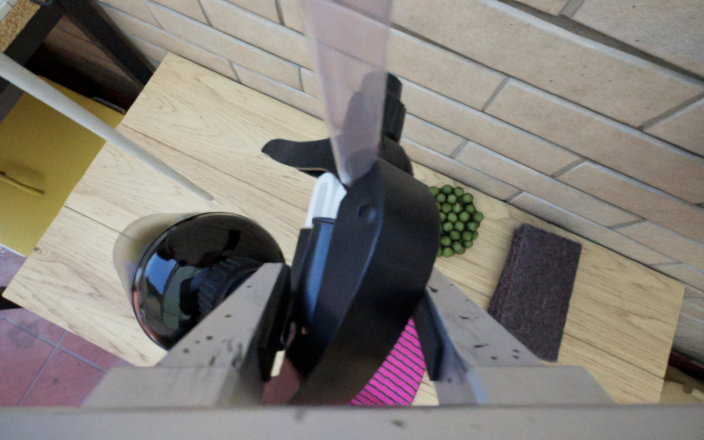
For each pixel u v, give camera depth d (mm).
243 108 551
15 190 746
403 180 77
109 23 584
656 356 490
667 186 339
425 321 75
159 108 546
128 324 475
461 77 327
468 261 510
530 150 386
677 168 311
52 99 201
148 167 524
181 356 57
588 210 452
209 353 58
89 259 492
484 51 285
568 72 268
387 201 68
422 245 75
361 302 68
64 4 480
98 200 511
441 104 380
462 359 58
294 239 508
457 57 308
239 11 388
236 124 545
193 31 477
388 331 77
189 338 62
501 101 332
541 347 441
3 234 725
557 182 426
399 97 95
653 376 484
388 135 91
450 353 63
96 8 551
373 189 71
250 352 62
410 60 337
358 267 68
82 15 509
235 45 461
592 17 222
